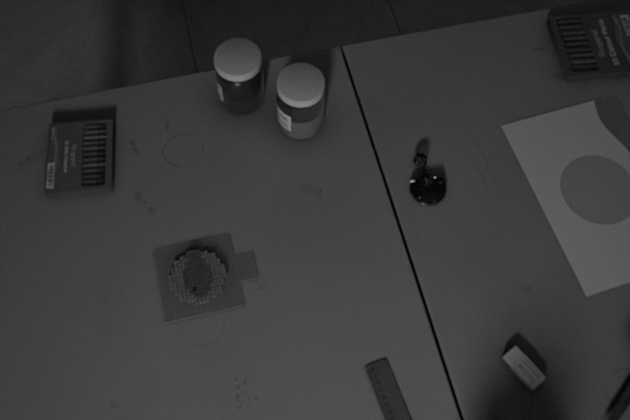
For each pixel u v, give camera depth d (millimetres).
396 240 1107
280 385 1007
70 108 1197
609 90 1239
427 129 1195
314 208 1127
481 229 1119
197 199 1129
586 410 1002
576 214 1132
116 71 2137
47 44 2175
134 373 1010
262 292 1066
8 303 1049
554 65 1259
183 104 1205
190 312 1050
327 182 1148
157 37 2195
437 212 1129
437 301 1066
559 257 1101
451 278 1082
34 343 1024
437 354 1032
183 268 1070
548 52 1271
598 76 1242
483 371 1023
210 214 1119
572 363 1030
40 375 1005
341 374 1016
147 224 1109
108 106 1200
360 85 1230
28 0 2247
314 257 1092
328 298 1064
